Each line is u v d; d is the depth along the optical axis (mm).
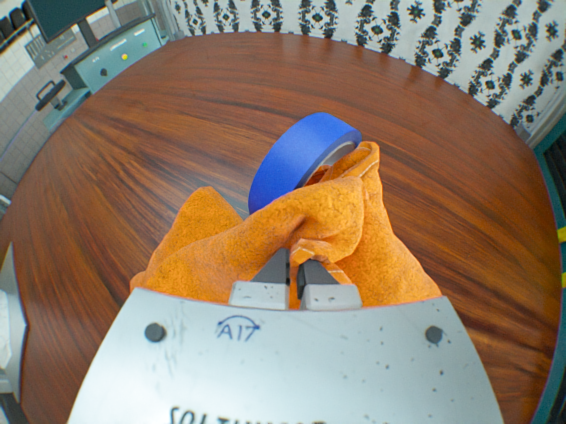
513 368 69
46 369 85
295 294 112
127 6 2017
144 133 262
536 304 95
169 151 234
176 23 544
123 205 200
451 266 148
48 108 1866
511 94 215
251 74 319
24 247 177
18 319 101
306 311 51
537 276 112
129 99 341
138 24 530
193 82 328
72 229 189
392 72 328
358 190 90
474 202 177
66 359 104
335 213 83
